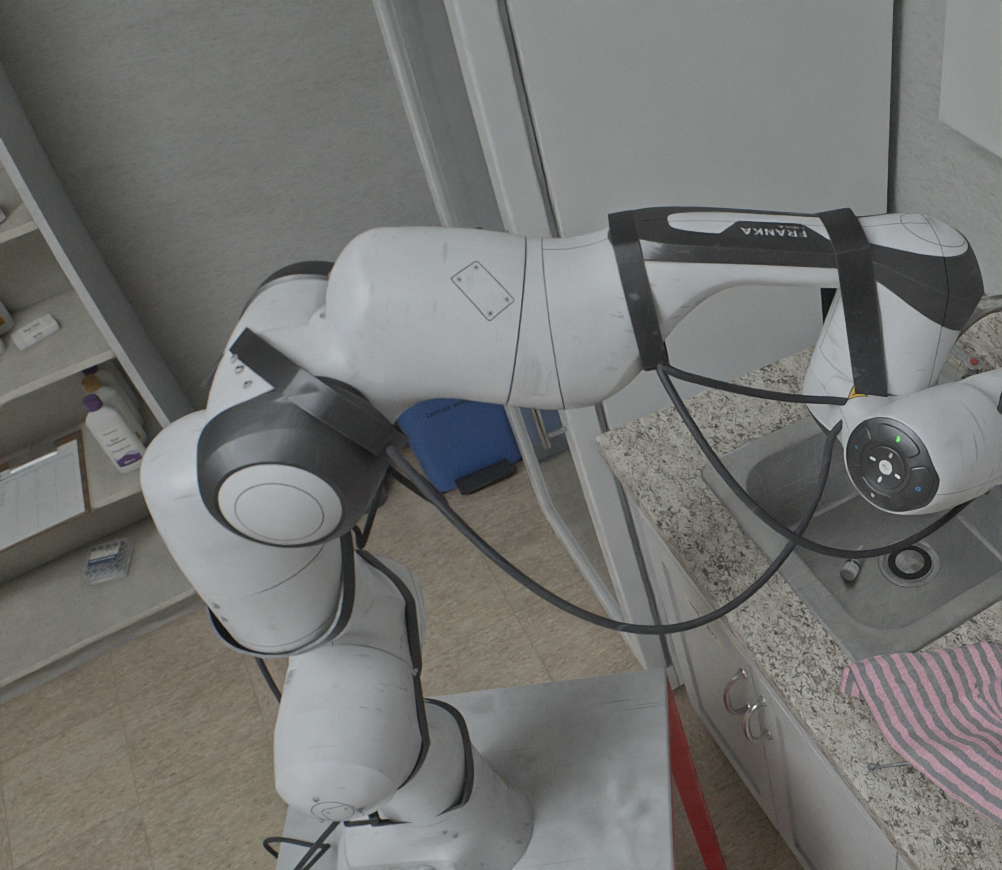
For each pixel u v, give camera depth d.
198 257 1.898
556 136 1.130
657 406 1.528
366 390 0.527
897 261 0.611
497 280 0.529
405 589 0.805
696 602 1.446
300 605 0.635
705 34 1.169
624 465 1.321
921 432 0.609
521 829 1.017
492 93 1.044
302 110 1.863
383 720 0.727
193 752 1.888
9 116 1.365
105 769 1.834
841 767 1.040
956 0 1.105
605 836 1.042
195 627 2.101
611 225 0.561
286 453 0.487
